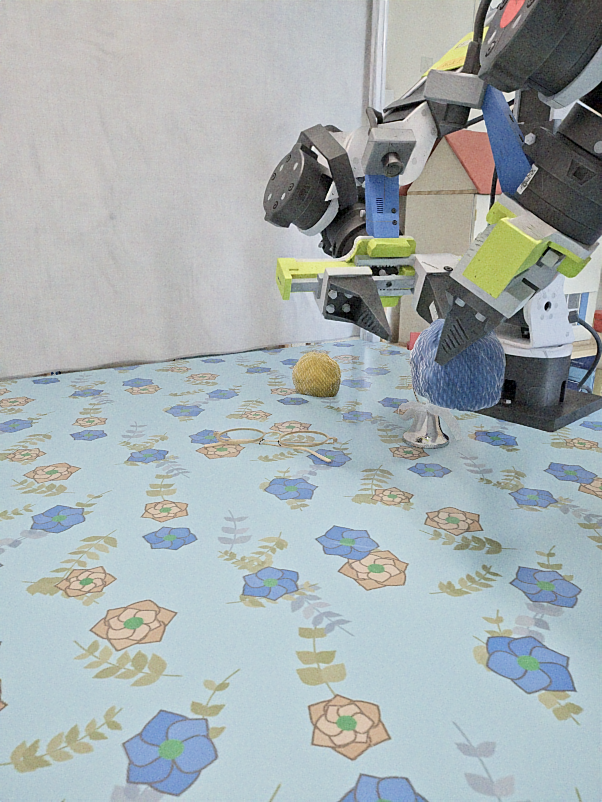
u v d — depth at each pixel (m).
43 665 0.339
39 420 0.731
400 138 0.498
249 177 1.017
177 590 0.407
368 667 0.340
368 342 1.181
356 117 1.093
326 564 0.438
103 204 0.920
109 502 0.528
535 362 0.733
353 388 0.874
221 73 0.953
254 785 0.270
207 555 0.449
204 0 0.918
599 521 0.503
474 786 0.270
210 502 0.530
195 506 0.523
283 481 0.572
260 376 0.933
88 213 0.908
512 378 0.751
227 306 1.056
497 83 0.316
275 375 0.940
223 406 0.789
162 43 0.894
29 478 0.574
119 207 0.941
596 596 0.404
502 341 0.767
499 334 0.784
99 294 0.950
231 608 0.389
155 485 0.562
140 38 0.883
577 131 0.329
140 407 0.783
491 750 0.288
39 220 0.884
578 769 0.279
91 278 0.935
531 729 0.300
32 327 0.911
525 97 0.685
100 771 0.276
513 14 0.304
